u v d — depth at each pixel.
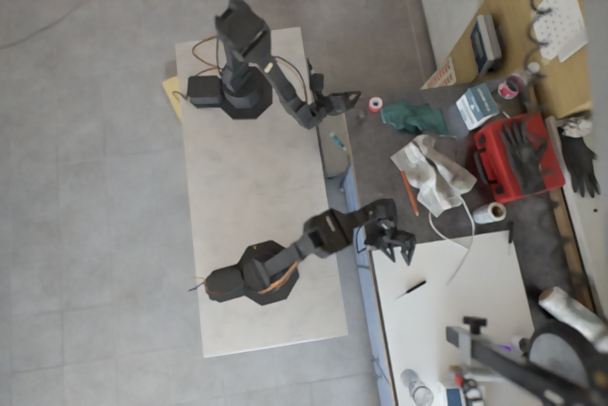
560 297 0.990
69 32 2.151
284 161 1.107
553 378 0.465
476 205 1.119
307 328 1.024
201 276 1.049
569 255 1.075
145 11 2.176
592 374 0.390
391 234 0.974
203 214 1.079
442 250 1.092
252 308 1.033
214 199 1.087
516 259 1.087
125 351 1.846
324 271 1.051
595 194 1.059
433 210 1.115
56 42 2.140
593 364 0.390
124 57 2.124
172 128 2.050
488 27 1.294
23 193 1.986
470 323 0.698
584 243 1.038
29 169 2.009
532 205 1.119
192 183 1.095
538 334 0.755
